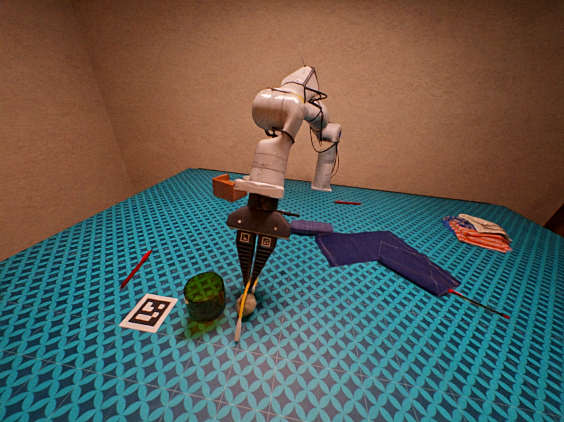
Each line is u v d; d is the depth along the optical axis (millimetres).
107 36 1231
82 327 389
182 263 555
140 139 1536
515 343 425
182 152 1549
